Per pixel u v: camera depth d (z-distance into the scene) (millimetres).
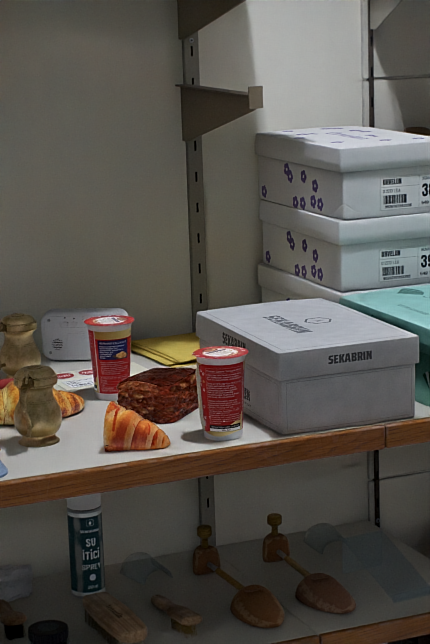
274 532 2702
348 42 2742
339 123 2762
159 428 2166
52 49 2552
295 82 2718
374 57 2755
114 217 2640
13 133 2553
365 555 2733
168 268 2692
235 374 2081
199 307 2712
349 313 2297
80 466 2011
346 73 2751
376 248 2466
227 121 2466
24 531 2678
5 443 2121
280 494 2847
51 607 2555
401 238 2474
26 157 2567
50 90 2563
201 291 2708
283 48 2699
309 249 2550
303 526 2875
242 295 2751
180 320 2716
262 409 2160
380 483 2909
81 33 2565
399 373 2152
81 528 2559
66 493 1990
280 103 2715
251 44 2676
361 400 2139
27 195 2579
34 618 2514
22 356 2412
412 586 2591
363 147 2420
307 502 2870
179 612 2412
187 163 2664
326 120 2752
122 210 2643
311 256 2546
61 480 1984
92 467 2005
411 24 2770
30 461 2039
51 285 2620
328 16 2719
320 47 2724
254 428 2150
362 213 2443
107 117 2606
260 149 2663
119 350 2296
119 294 2667
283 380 2092
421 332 2207
